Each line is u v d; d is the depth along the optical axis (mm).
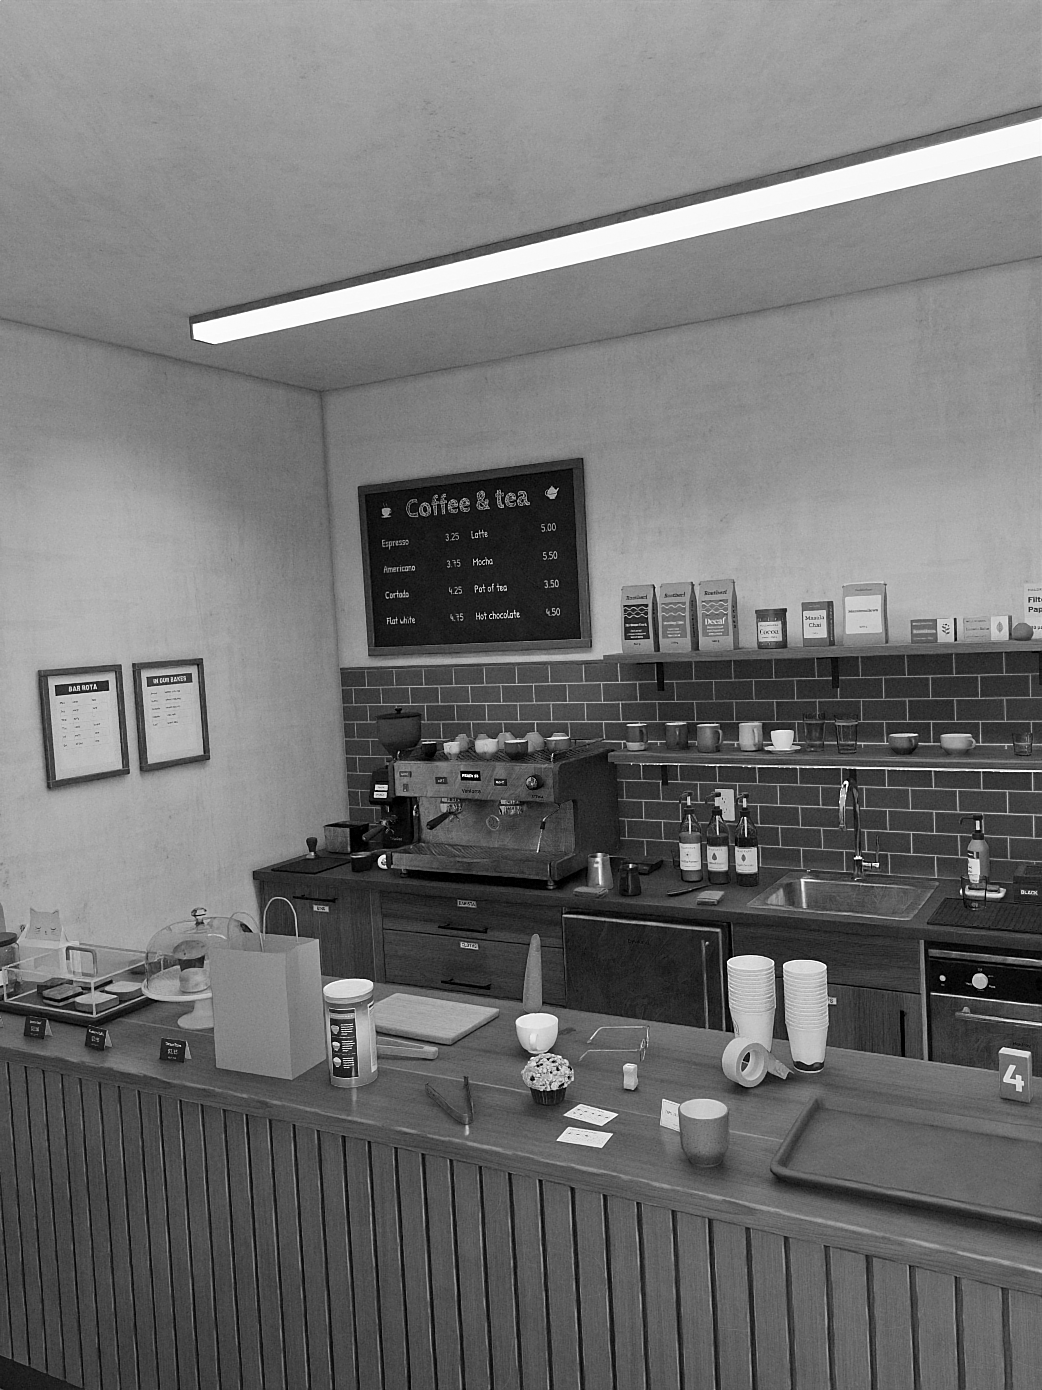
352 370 4546
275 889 4506
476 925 4049
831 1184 1783
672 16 1987
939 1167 1848
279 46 2018
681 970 3624
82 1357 2683
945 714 3772
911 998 3322
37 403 3710
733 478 4066
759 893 3741
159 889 4122
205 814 4319
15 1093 2715
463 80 2175
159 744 4115
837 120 2449
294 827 4750
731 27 2035
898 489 3793
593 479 4335
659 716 4274
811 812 4021
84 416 3867
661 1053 2381
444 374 4620
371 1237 2211
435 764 4163
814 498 3931
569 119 2367
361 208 2803
